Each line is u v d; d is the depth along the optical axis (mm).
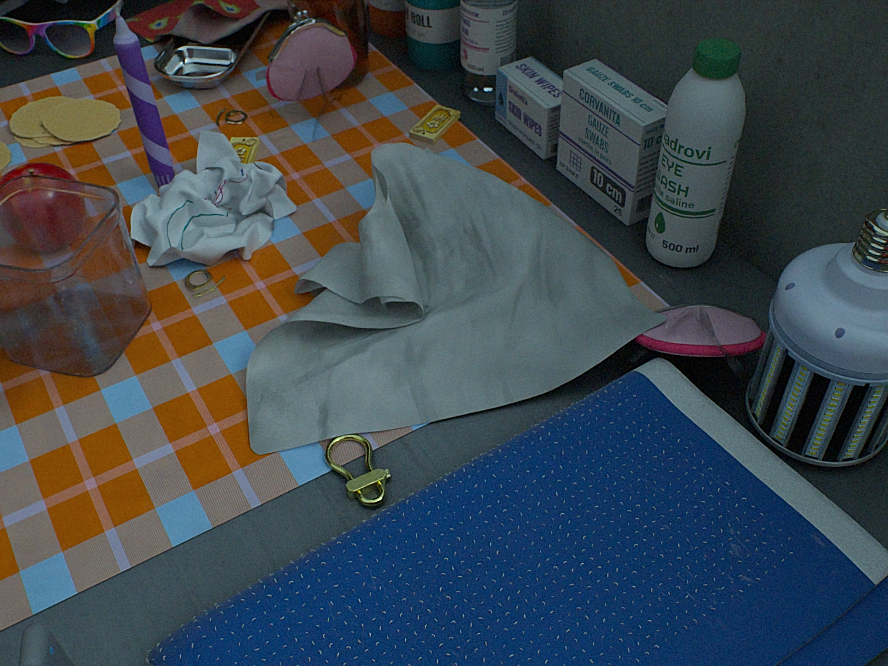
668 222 811
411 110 1035
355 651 574
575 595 597
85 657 597
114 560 645
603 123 852
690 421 690
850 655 567
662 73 913
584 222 891
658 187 804
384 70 1097
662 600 593
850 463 675
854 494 668
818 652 569
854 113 734
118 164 977
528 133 969
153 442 717
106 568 641
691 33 857
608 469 664
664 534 626
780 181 832
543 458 663
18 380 765
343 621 587
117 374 767
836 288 610
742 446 672
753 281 828
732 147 756
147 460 705
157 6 1228
